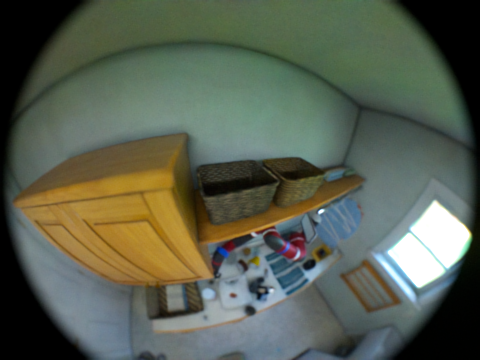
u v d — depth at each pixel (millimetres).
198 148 470
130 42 136
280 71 391
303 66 375
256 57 335
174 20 120
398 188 461
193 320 488
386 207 558
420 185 283
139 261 251
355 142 803
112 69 178
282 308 1033
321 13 77
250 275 881
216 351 508
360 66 198
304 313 910
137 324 533
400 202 440
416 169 311
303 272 868
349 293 713
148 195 163
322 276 1184
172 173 159
